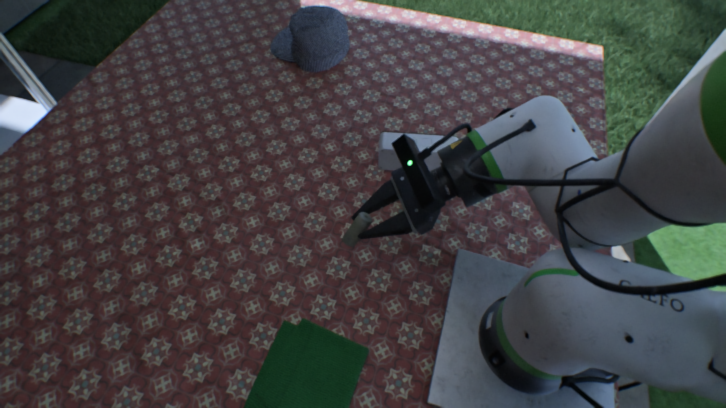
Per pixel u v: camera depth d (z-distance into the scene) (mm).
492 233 781
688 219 327
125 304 694
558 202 508
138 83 1028
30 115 1851
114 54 1097
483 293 697
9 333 663
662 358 422
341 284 719
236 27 1174
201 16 1206
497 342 597
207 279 722
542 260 485
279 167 872
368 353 651
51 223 786
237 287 714
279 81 1036
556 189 535
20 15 2694
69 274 725
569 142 537
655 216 352
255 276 726
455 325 665
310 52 1021
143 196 825
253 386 615
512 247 764
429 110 978
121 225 785
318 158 887
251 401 603
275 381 613
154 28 1169
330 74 1053
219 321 679
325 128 940
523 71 1067
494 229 786
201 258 746
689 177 276
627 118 2142
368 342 661
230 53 1102
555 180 389
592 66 1082
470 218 801
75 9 2740
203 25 1179
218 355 647
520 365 563
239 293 707
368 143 914
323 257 749
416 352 652
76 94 1003
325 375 618
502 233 781
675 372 424
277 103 988
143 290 709
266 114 966
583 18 2710
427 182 547
